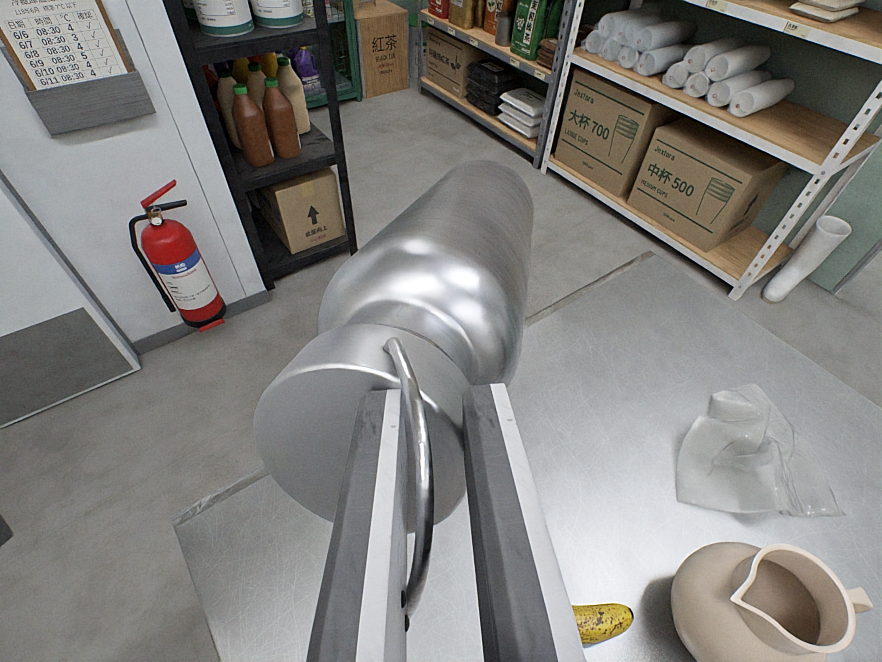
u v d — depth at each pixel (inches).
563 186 103.37
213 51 51.24
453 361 4.89
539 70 94.83
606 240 91.09
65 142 46.58
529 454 26.30
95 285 57.65
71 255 53.75
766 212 87.34
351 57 117.94
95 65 43.36
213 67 74.63
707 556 19.20
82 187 50.03
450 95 123.32
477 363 5.53
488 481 2.81
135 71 46.14
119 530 51.86
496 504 2.64
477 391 3.69
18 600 46.87
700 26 82.81
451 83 121.80
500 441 3.13
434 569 22.14
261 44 53.62
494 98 112.48
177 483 55.70
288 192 70.17
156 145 51.73
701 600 18.06
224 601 20.84
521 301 6.42
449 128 119.20
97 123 45.74
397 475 3.01
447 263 5.39
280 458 4.48
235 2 51.16
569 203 99.02
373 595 2.16
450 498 4.29
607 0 94.62
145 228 53.72
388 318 4.95
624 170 89.99
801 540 23.76
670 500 24.88
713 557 18.96
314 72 117.24
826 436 27.91
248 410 62.71
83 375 60.71
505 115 111.70
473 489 3.07
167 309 65.93
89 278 56.66
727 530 23.95
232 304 72.01
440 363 4.26
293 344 70.53
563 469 25.79
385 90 130.65
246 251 67.62
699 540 23.56
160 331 67.51
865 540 23.88
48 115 43.06
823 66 71.20
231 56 52.60
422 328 4.91
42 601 46.93
